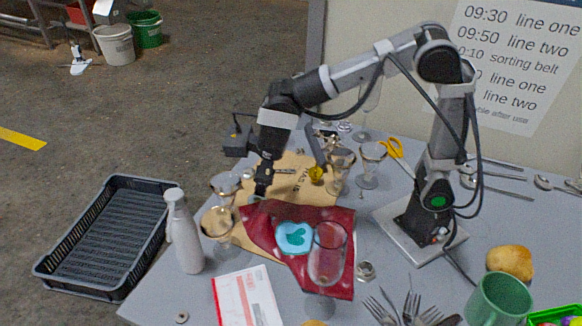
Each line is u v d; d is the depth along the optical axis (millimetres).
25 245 1611
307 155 990
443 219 709
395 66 530
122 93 2626
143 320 636
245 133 697
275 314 637
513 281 613
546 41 841
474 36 896
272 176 689
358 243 770
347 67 559
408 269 724
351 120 1194
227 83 2763
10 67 2909
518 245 703
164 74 2857
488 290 653
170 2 4206
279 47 3286
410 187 902
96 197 1709
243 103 2548
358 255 747
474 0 849
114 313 1383
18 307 1393
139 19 3252
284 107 587
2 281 1475
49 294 1436
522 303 603
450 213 713
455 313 621
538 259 746
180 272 710
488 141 1048
